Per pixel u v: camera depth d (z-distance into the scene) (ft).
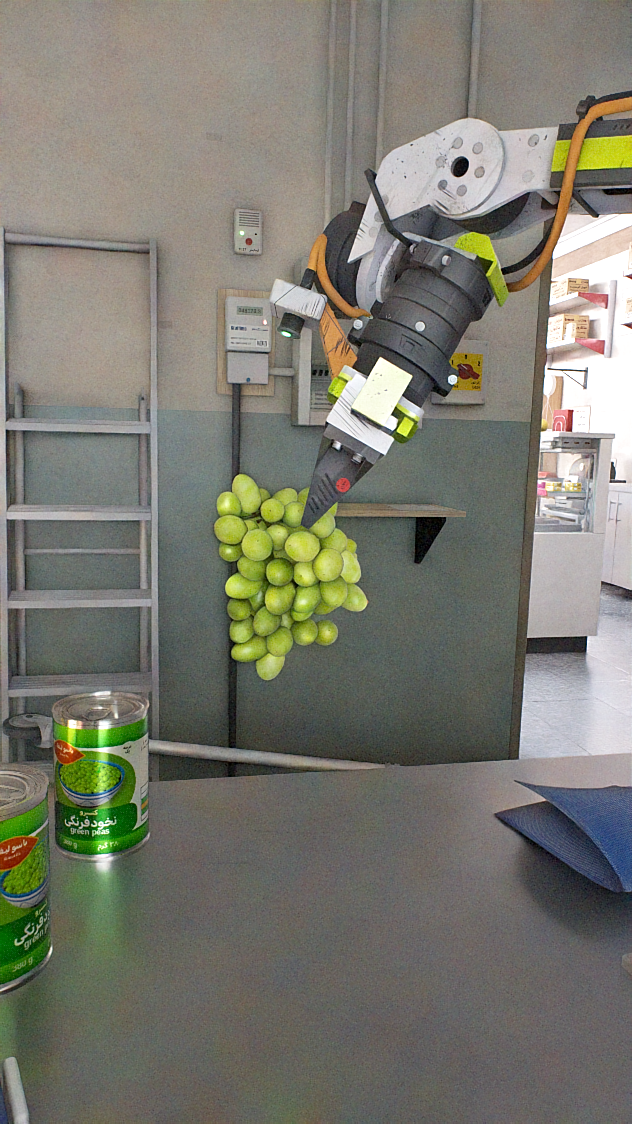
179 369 7.635
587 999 1.510
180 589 7.958
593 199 1.630
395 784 2.444
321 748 8.527
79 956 1.596
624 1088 1.302
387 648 8.508
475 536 8.521
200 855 1.996
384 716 8.621
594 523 14.737
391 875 1.927
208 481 7.853
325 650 8.368
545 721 11.271
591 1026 1.440
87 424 7.125
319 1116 1.232
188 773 8.264
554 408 26.533
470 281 1.655
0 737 7.815
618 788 2.062
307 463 8.028
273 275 7.682
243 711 8.285
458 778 2.500
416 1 7.571
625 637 16.470
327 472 1.596
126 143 7.241
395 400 1.460
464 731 8.846
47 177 7.150
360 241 1.721
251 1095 1.268
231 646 8.022
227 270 7.588
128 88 7.176
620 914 1.790
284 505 1.731
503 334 8.245
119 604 7.224
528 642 14.936
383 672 8.541
